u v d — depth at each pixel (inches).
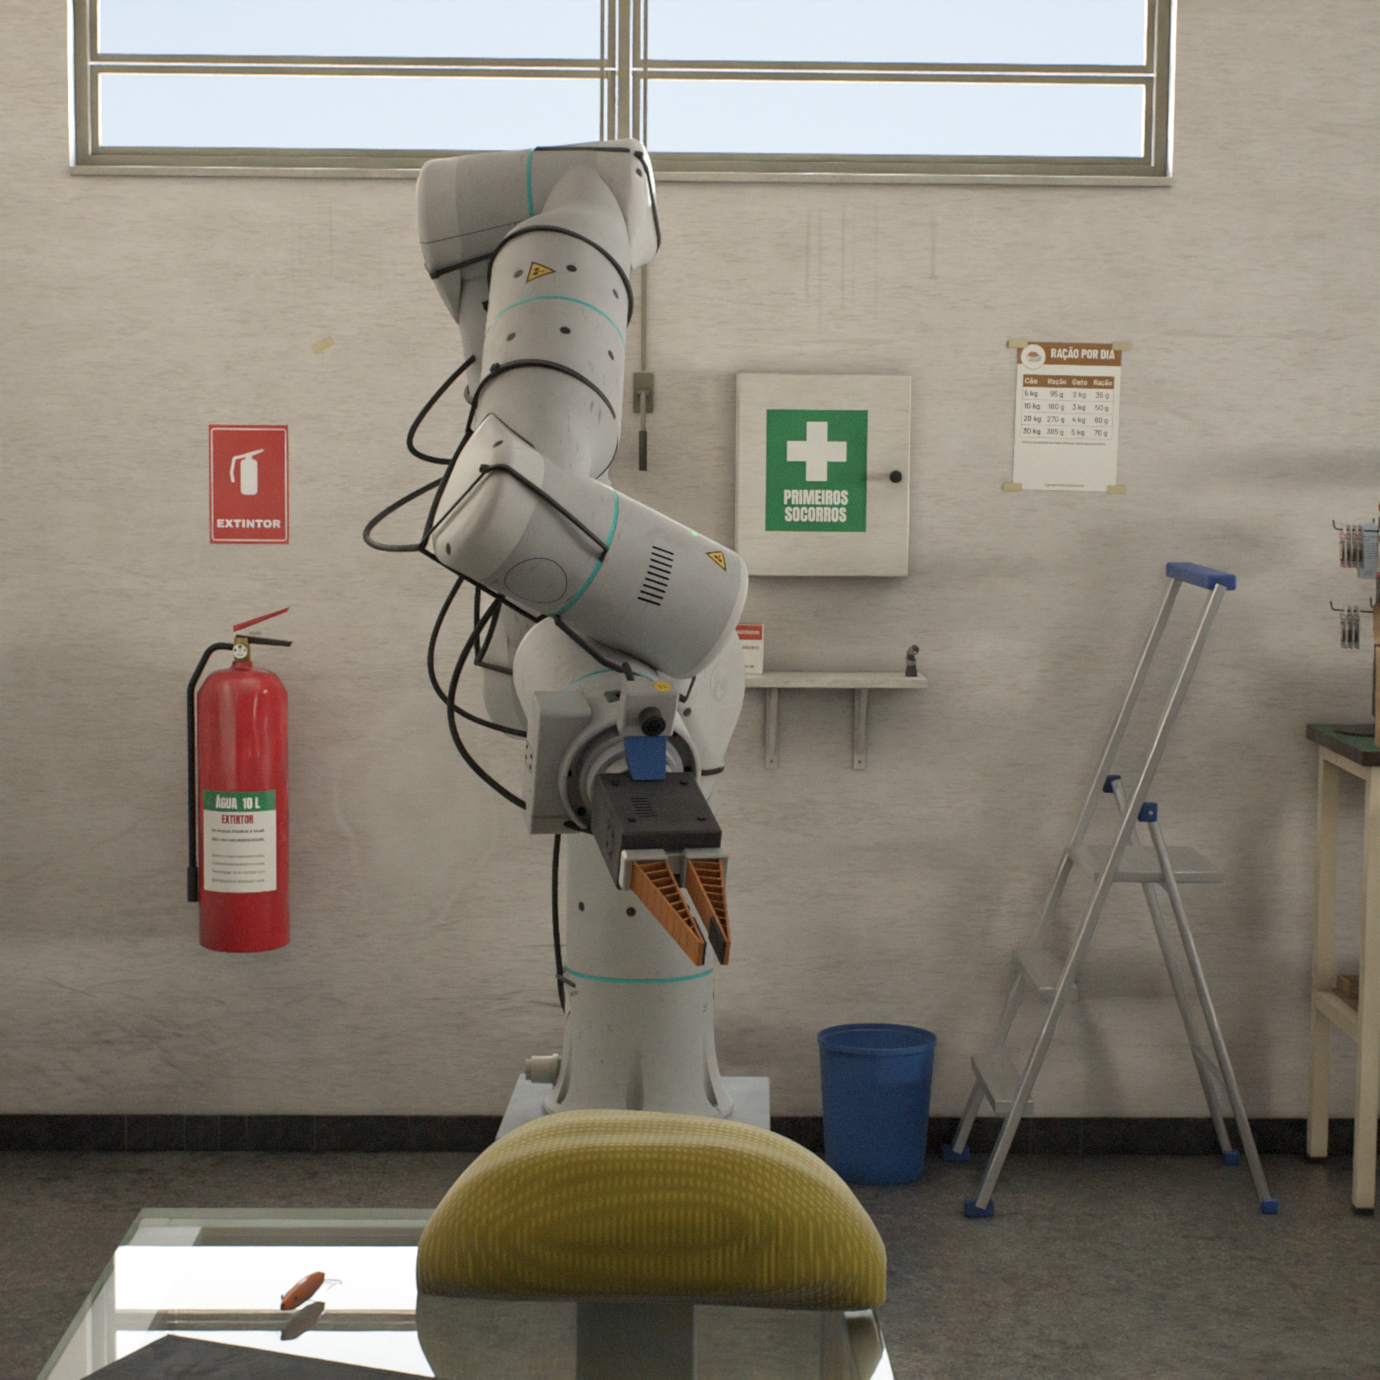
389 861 226.01
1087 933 208.57
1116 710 225.97
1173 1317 187.91
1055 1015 209.16
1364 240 222.52
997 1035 225.31
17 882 225.56
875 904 227.19
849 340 222.49
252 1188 216.93
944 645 225.14
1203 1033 228.85
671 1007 91.27
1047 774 226.39
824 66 222.77
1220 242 222.30
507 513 74.09
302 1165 223.61
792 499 218.09
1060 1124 228.90
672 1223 74.39
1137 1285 194.73
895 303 222.26
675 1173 74.80
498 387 78.22
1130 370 223.19
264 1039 227.29
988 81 223.16
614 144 86.08
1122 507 224.30
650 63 222.47
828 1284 75.32
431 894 226.35
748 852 226.54
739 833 226.36
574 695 74.93
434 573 223.70
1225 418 223.74
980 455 223.64
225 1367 71.47
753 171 223.13
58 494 222.44
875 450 217.85
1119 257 222.26
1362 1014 211.02
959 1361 178.86
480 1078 227.99
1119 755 226.35
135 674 224.04
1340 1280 196.24
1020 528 224.30
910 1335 183.80
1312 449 224.14
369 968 226.87
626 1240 74.58
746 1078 97.82
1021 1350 181.05
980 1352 180.60
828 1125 220.91
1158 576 224.93
